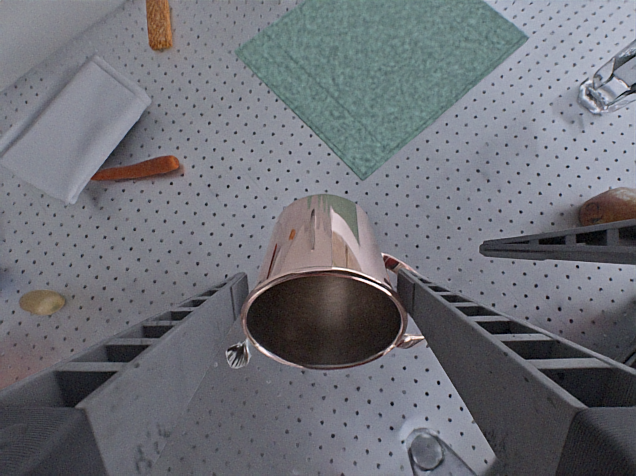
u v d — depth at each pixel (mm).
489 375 62
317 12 468
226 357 377
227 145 434
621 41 443
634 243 89
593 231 88
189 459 356
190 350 79
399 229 400
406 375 365
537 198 401
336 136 425
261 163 426
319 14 467
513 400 54
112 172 411
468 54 443
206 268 400
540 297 376
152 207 420
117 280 402
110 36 480
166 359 67
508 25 450
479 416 66
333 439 354
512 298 377
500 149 416
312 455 352
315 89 441
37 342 390
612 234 84
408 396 360
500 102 430
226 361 376
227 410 365
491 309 79
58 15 444
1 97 467
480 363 65
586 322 368
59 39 470
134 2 492
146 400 59
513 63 442
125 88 385
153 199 422
